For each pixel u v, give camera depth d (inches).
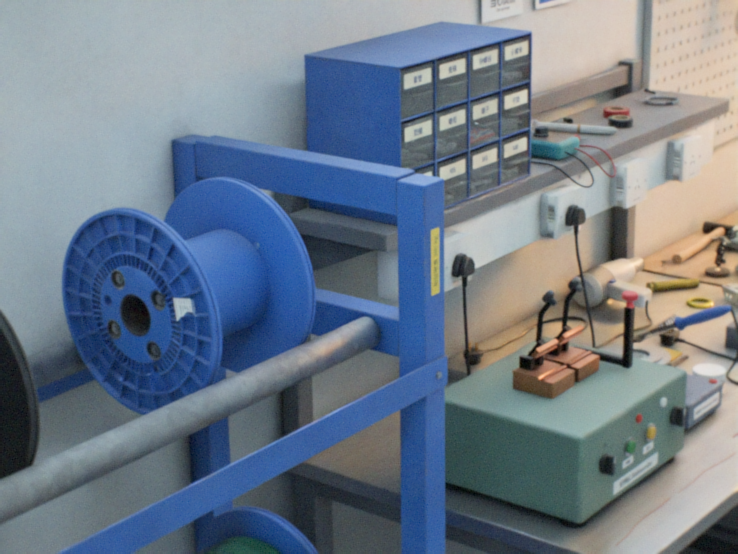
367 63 102.63
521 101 113.39
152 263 84.74
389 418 118.90
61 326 95.94
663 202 156.24
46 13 90.65
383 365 123.43
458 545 137.25
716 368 121.76
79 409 98.40
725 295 142.65
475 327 133.02
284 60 107.68
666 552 99.41
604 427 100.93
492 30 113.28
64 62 92.36
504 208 114.30
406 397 90.88
